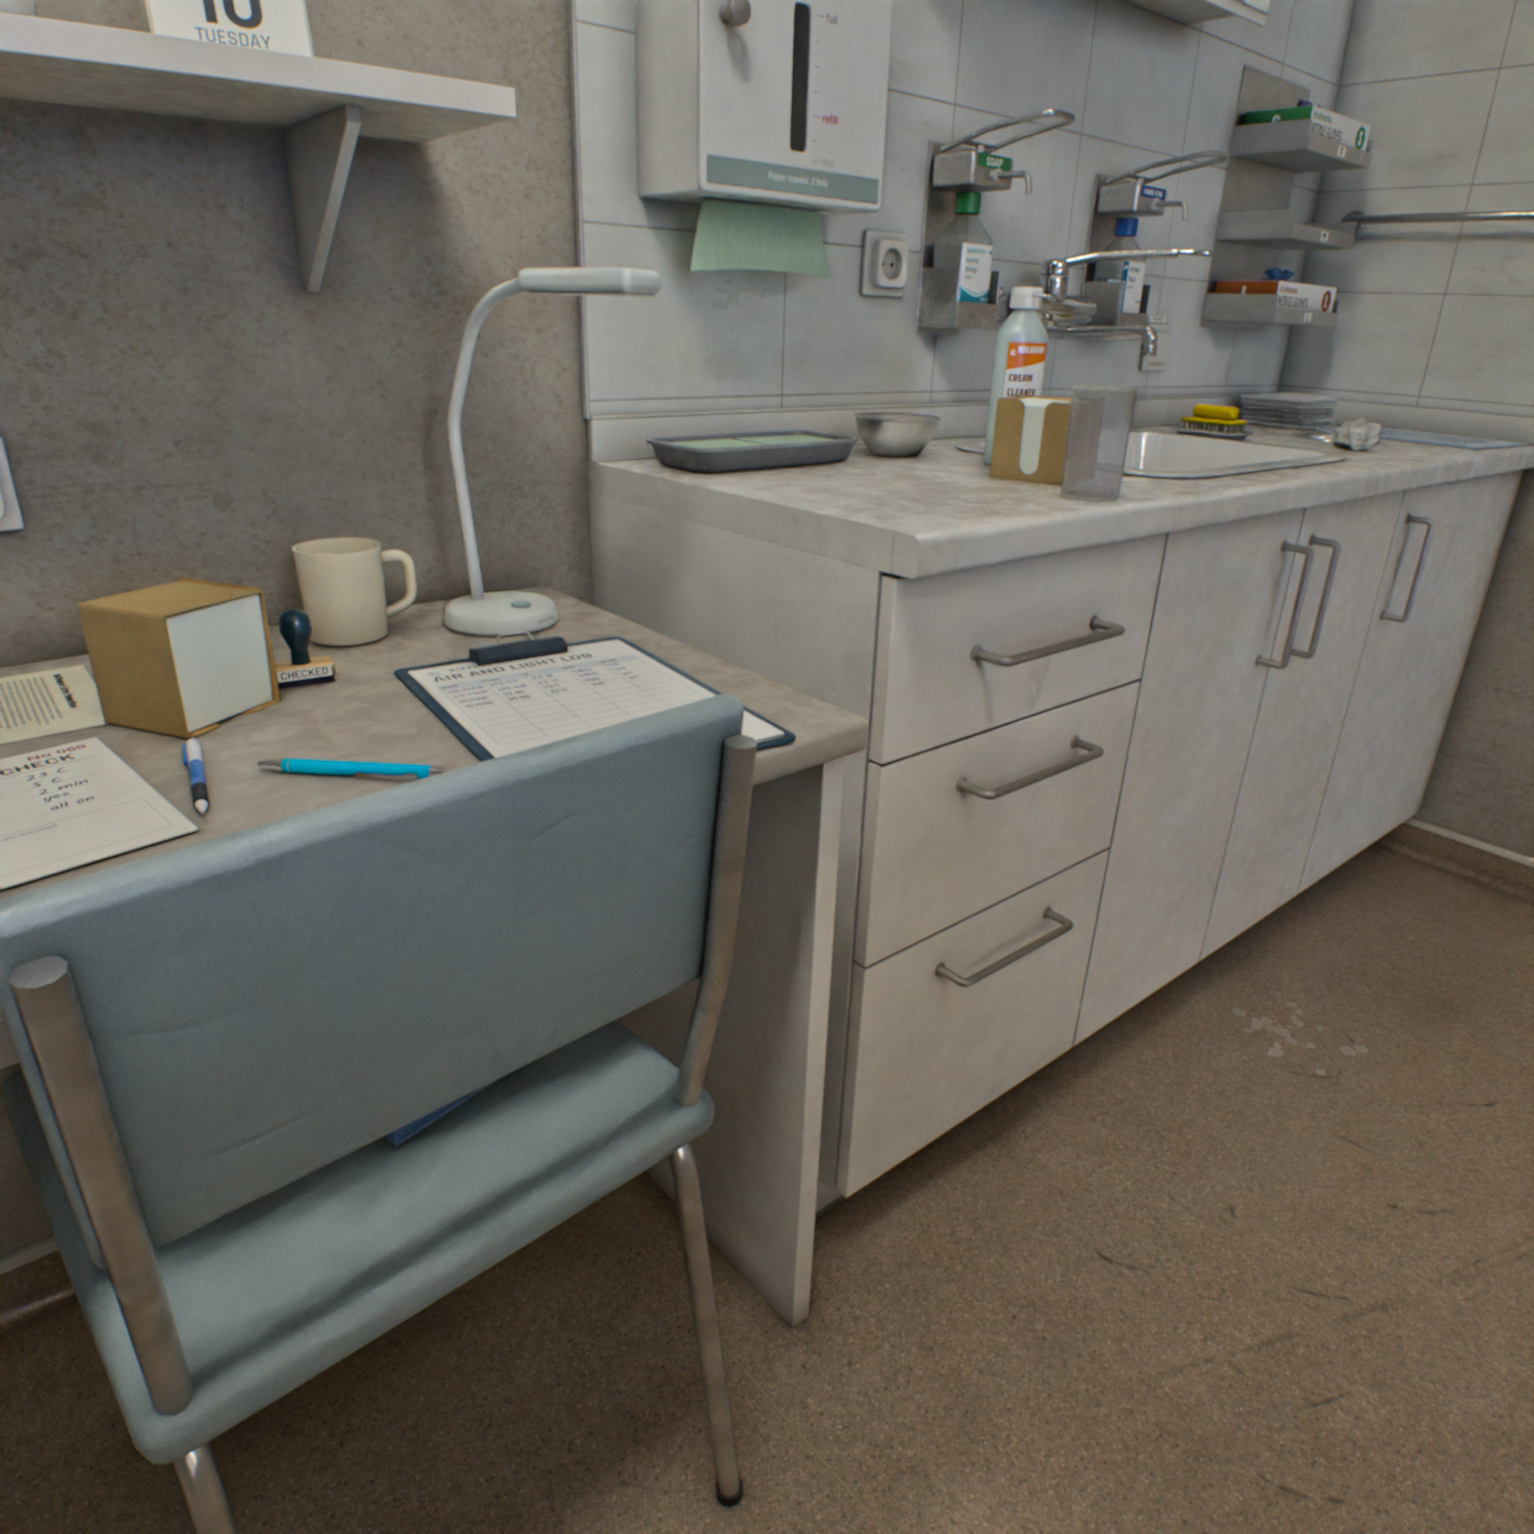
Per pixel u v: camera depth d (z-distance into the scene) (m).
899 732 0.973
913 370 1.524
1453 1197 1.354
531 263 1.119
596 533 1.267
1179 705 1.324
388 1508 0.963
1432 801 2.209
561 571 1.271
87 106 0.824
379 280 1.027
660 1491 0.988
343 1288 0.643
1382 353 2.065
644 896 0.660
